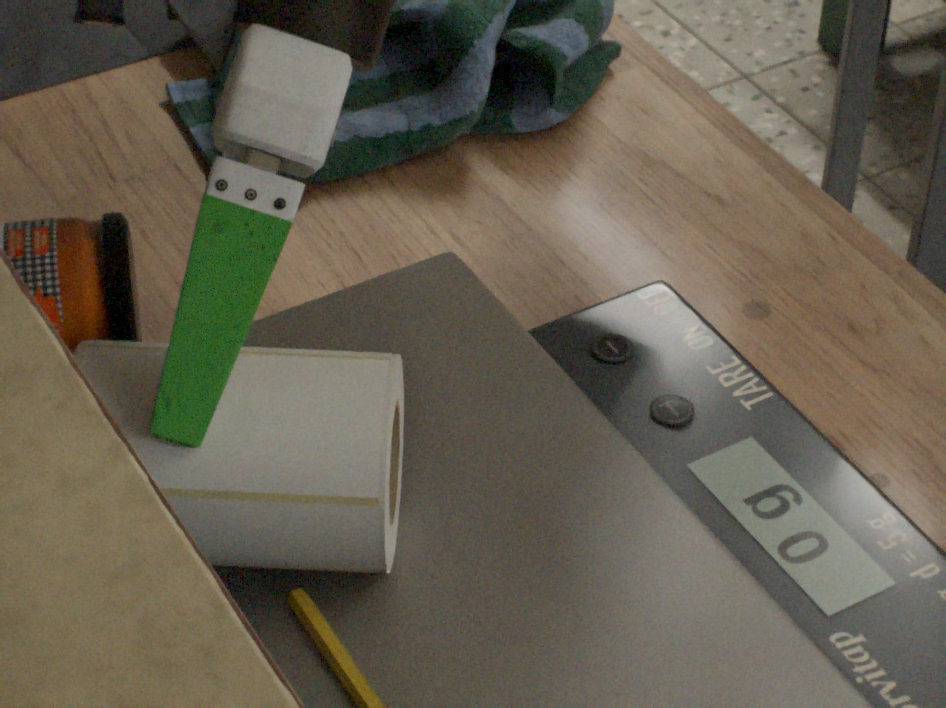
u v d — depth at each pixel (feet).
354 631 2.162
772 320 2.882
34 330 0.857
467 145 3.191
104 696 0.712
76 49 3.381
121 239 2.667
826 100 8.478
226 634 0.734
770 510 2.399
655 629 2.168
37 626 0.735
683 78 3.337
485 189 3.106
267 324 2.535
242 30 2.199
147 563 0.759
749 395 2.552
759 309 2.900
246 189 1.996
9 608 0.742
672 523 2.285
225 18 2.135
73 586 0.750
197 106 3.240
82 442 0.807
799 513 2.396
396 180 3.121
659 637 2.160
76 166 3.140
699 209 3.074
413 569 2.230
